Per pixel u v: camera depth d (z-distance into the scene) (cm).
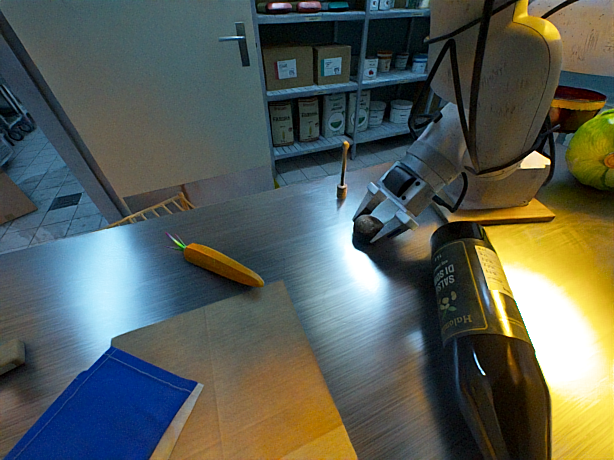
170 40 123.0
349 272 37.2
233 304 33.1
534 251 39.7
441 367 27.5
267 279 36.5
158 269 38.1
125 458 21.2
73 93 119.8
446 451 22.4
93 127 130.3
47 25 104.6
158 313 32.7
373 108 249.2
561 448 22.5
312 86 203.7
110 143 137.3
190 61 130.9
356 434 23.4
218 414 24.3
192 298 34.3
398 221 36.8
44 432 23.2
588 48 29.5
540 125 27.5
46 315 32.7
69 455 21.8
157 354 28.5
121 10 110.6
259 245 41.5
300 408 24.6
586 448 22.4
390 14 185.6
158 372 26.8
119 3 109.2
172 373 26.7
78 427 23.1
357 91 212.4
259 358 28.1
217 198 183.5
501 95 23.7
